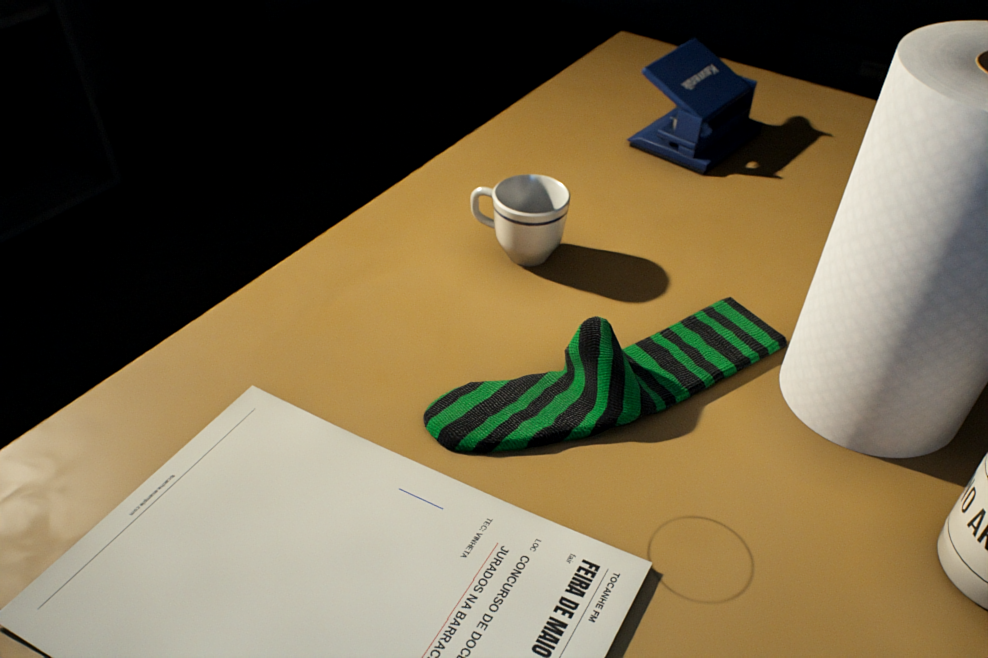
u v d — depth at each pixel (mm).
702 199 781
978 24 479
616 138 856
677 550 505
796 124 888
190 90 2411
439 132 2428
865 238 486
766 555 505
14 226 1844
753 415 587
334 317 646
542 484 537
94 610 461
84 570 477
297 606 469
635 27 2999
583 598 476
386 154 2332
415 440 560
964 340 490
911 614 480
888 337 503
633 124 878
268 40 2568
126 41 2397
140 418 566
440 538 505
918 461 562
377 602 473
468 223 741
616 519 520
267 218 2095
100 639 450
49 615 457
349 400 584
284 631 458
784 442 570
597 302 669
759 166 826
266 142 2354
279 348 619
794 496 537
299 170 2258
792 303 676
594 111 895
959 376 512
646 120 885
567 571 489
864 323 508
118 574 477
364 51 2789
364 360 613
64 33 1762
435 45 2841
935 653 463
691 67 823
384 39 2860
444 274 688
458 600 475
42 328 1780
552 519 518
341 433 561
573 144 845
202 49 2389
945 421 543
